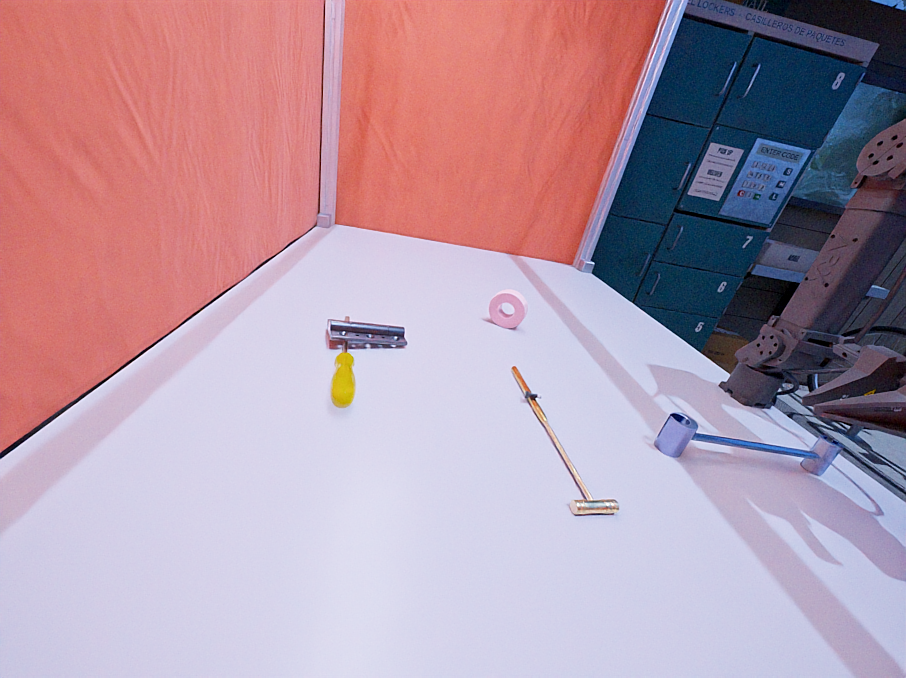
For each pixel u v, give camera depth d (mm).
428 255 1024
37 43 260
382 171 1098
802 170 1486
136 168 365
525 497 328
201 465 296
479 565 265
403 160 1089
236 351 445
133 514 252
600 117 1069
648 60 993
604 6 947
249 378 404
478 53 978
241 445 321
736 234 1597
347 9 919
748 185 1496
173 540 242
